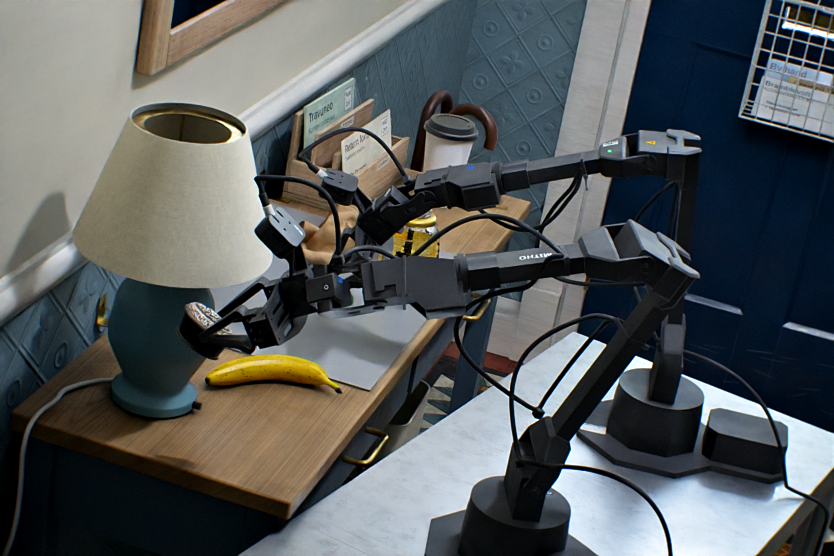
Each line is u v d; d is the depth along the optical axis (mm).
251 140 2941
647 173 2409
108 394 2359
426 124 3129
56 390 2343
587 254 2067
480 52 4317
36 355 2366
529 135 4352
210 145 2165
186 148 2156
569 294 4525
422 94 4009
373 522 2276
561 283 4443
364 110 3209
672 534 2374
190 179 2161
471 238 3064
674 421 2531
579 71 4241
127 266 2172
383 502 2325
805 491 2545
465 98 4367
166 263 2168
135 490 2291
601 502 2421
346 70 3315
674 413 2527
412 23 3673
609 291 4492
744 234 4356
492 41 4299
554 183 4351
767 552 2428
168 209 2161
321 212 3054
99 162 2396
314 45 3159
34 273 2254
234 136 2227
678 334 2511
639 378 2596
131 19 2365
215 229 2182
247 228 2218
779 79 4171
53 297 2370
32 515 2345
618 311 4503
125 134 2195
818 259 4323
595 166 2445
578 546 2290
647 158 2401
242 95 2871
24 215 2215
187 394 2348
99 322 2538
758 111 4127
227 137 2301
